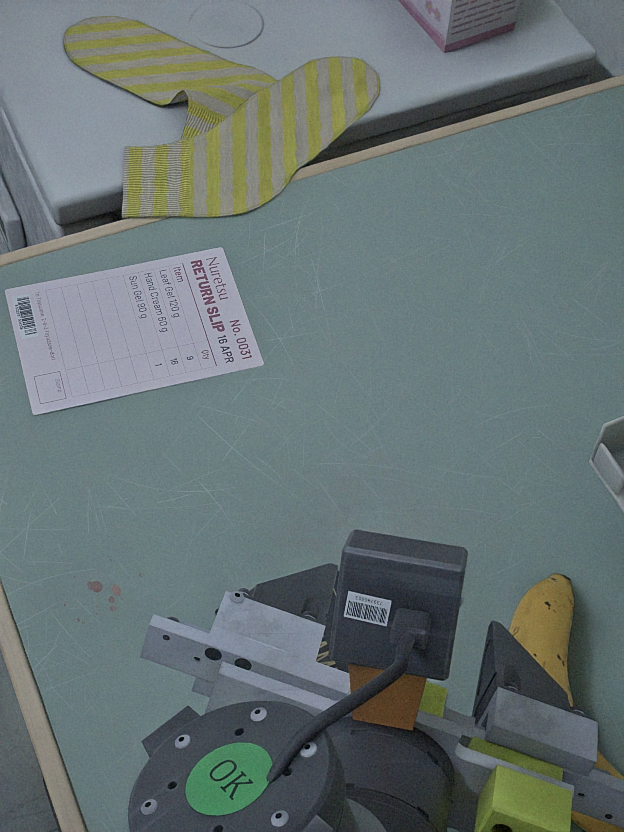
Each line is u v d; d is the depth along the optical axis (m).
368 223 0.909
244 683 0.486
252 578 0.747
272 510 0.773
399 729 0.477
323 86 0.984
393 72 1.000
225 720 0.391
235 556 0.754
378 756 0.466
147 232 0.896
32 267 0.874
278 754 0.369
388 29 1.029
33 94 0.970
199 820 0.361
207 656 0.498
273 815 0.353
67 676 0.708
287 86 0.981
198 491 0.778
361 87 0.985
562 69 1.021
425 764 0.472
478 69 1.006
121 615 0.730
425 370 0.837
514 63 1.011
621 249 0.904
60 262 0.877
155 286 0.868
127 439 0.798
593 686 0.717
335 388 0.826
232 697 0.492
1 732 1.517
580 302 0.875
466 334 0.855
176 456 0.792
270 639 0.505
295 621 0.516
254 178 0.926
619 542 0.770
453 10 0.983
